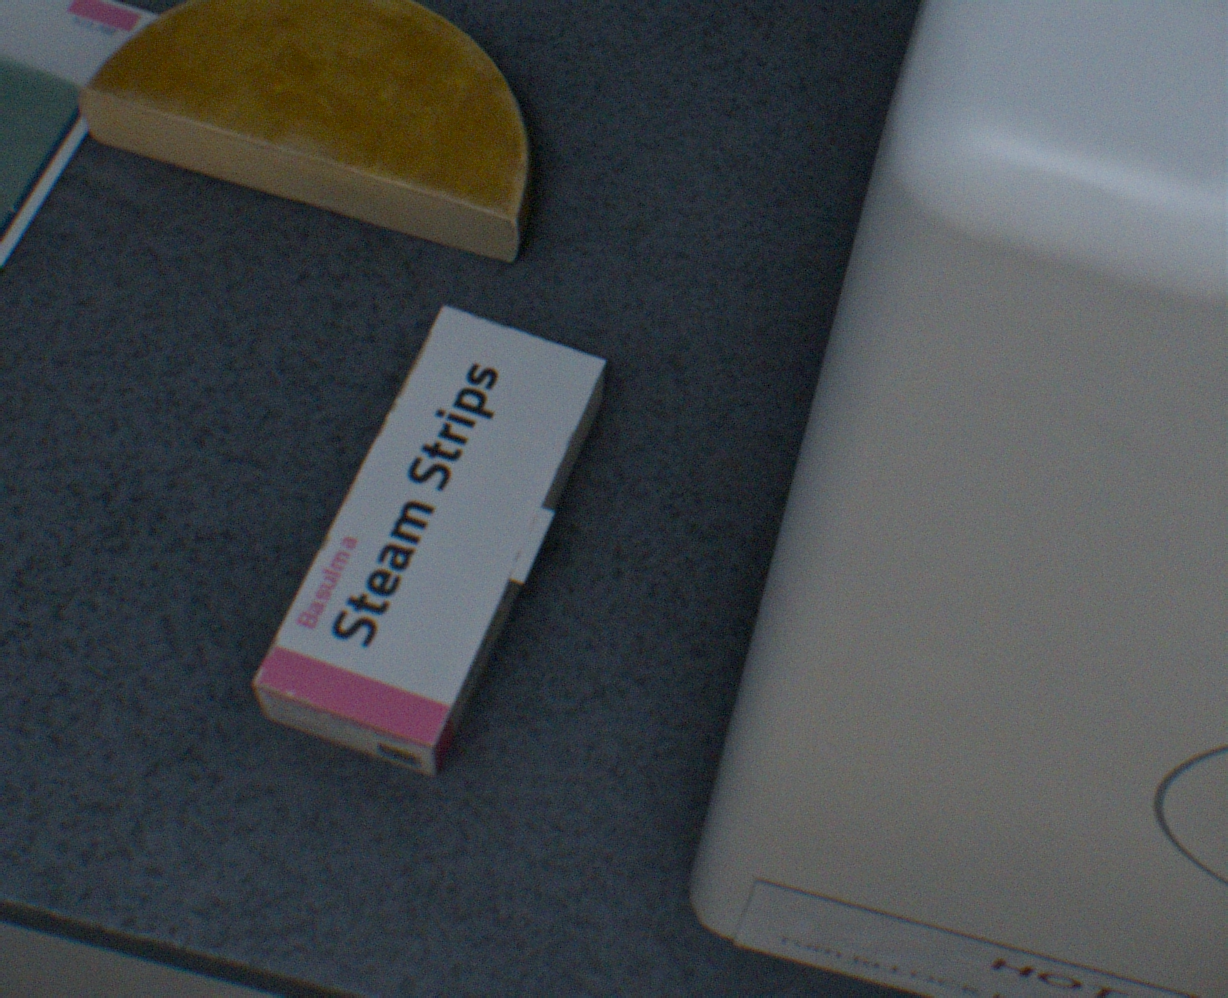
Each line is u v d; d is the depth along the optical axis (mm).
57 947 722
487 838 574
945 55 234
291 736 580
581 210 683
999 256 233
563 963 561
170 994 755
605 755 592
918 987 533
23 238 646
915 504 292
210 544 605
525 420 610
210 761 573
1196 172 228
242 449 622
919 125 230
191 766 572
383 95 662
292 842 566
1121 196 227
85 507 605
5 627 584
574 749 591
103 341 633
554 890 570
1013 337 247
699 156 702
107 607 591
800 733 386
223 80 654
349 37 671
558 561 619
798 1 742
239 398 630
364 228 667
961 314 245
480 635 574
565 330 660
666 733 598
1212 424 254
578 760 590
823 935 509
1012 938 474
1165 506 275
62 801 562
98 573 596
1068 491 278
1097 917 445
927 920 478
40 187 655
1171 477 268
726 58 724
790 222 694
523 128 666
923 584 315
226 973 561
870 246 248
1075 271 232
